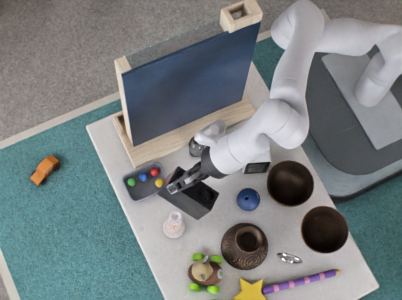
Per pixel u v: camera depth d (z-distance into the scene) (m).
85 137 2.138
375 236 2.063
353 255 1.527
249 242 1.461
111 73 2.235
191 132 1.605
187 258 1.506
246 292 1.462
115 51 2.267
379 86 1.757
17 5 2.319
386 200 2.109
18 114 2.162
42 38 2.273
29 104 2.177
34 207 2.043
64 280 1.963
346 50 1.462
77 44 2.270
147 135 1.555
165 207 1.549
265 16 2.351
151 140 1.592
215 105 1.587
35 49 2.255
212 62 1.348
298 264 1.491
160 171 1.574
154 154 1.579
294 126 1.134
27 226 2.019
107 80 2.224
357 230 2.067
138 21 2.316
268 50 2.293
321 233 1.520
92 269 1.981
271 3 2.373
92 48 2.267
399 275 2.019
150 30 2.305
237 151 1.205
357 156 1.838
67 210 2.045
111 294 1.956
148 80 1.282
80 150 2.121
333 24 1.448
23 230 2.013
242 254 1.458
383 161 1.837
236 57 1.383
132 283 1.971
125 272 1.982
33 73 2.221
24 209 2.038
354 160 1.833
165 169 1.583
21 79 2.210
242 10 1.283
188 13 2.339
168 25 2.316
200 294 1.477
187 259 1.505
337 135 1.859
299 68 1.218
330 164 1.842
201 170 1.274
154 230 1.527
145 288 1.968
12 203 2.043
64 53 2.255
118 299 1.951
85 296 1.949
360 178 1.869
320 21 1.326
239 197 1.528
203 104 1.543
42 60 2.241
